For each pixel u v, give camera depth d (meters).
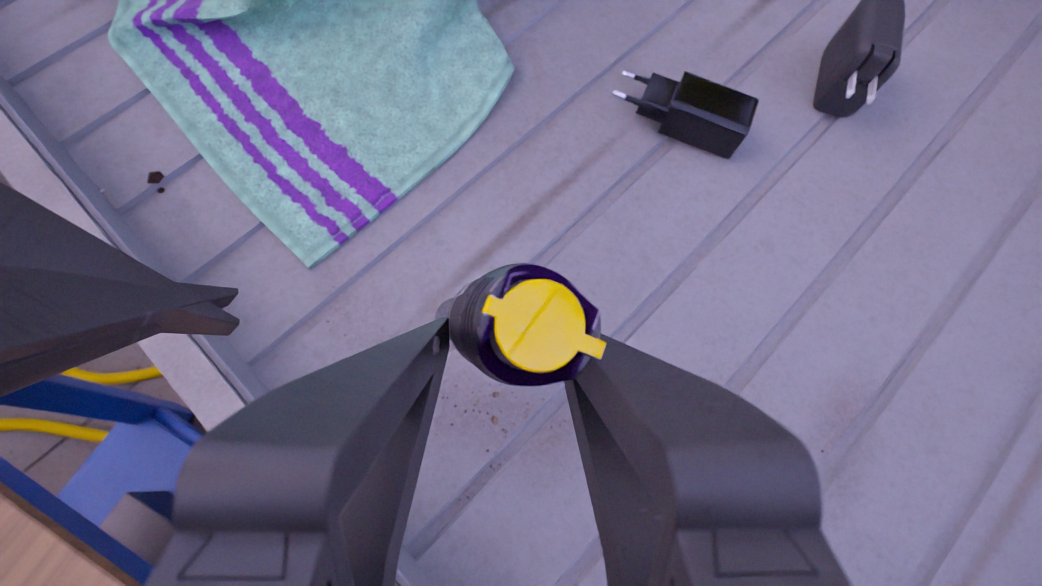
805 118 0.371
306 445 0.072
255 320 0.304
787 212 0.345
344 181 0.332
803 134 0.367
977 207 0.354
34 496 0.388
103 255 0.120
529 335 0.098
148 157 0.335
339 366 0.102
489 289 0.098
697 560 0.066
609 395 0.097
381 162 0.336
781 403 0.304
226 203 0.327
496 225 0.332
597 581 0.269
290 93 0.349
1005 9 0.417
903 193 0.357
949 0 0.419
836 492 0.289
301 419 0.079
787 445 0.073
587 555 0.276
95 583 0.346
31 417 0.985
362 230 0.326
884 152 0.365
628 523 0.103
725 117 0.329
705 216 0.341
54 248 0.112
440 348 0.135
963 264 0.339
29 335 0.103
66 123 0.340
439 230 0.329
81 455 0.968
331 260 0.318
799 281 0.330
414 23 0.350
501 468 0.288
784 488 0.070
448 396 0.295
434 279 0.318
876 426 0.302
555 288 0.099
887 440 0.300
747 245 0.336
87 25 0.367
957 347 0.320
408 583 0.229
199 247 0.317
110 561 0.368
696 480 0.070
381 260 0.324
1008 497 0.293
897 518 0.286
